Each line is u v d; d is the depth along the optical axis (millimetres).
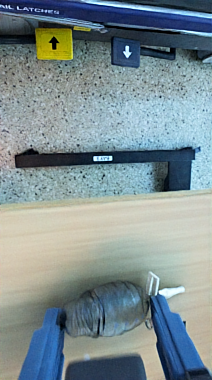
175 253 228
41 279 199
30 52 883
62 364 169
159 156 997
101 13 433
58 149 967
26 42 686
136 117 1024
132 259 217
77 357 221
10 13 447
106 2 430
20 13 451
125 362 100
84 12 429
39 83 908
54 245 197
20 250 191
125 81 986
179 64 1030
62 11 423
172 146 1089
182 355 136
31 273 196
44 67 903
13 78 884
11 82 884
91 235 203
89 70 944
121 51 733
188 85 1057
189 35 750
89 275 209
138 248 217
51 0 403
